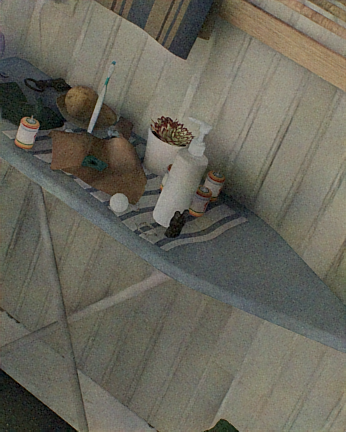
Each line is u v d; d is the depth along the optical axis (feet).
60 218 9.016
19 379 9.725
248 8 7.460
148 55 8.095
